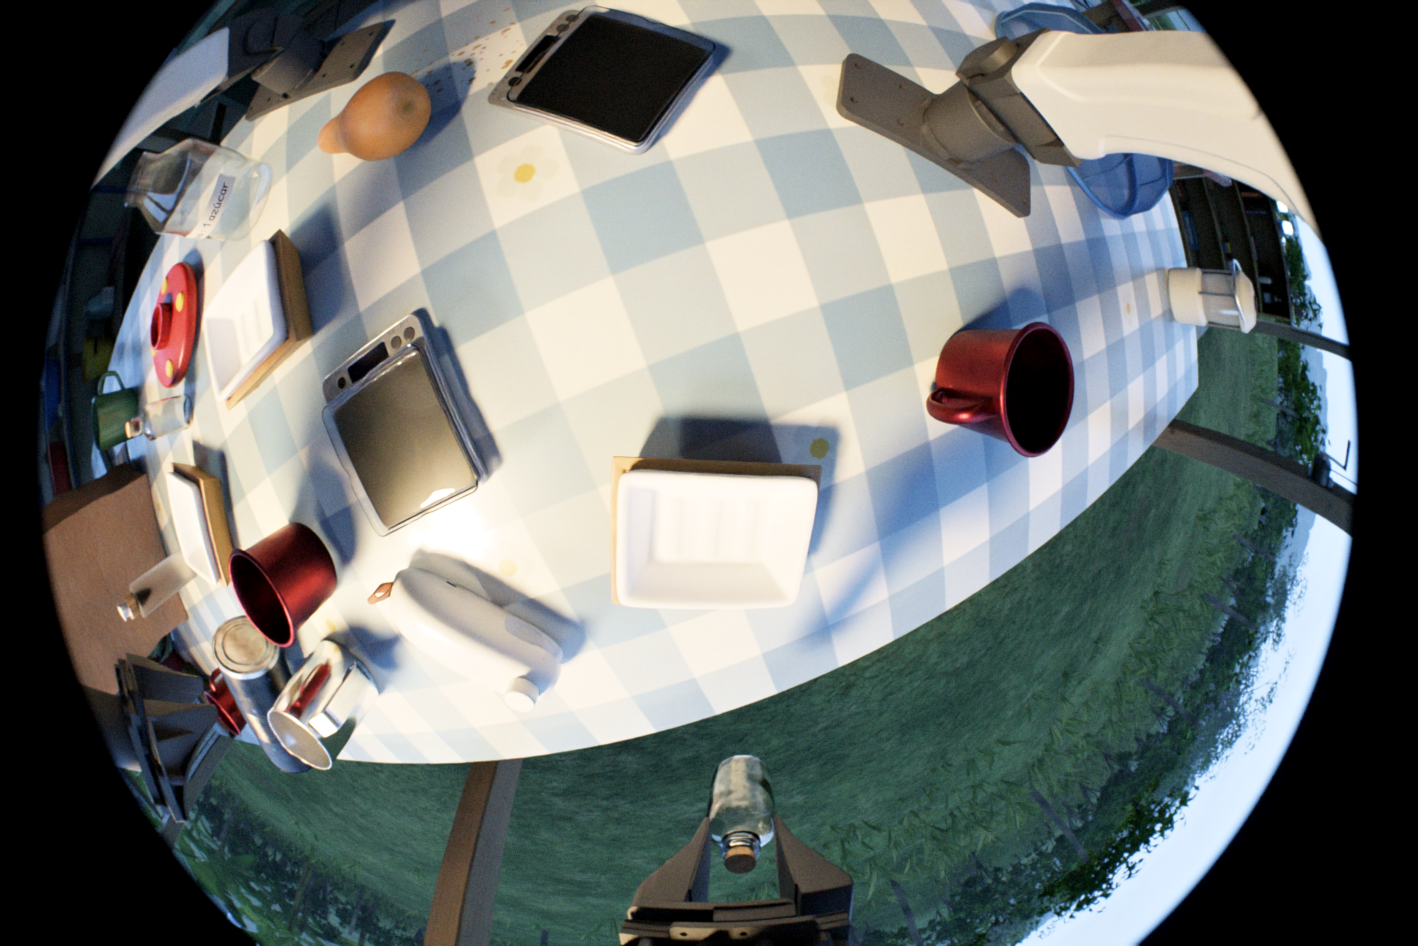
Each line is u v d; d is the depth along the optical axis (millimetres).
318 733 183
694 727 1332
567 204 221
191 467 195
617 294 239
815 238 243
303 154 167
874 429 279
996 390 207
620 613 292
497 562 272
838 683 1356
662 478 219
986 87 125
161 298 131
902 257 251
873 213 241
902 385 273
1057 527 335
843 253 247
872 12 190
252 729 186
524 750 324
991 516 314
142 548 159
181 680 82
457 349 234
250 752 1294
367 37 135
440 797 1384
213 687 206
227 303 158
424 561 266
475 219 215
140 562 149
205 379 194
